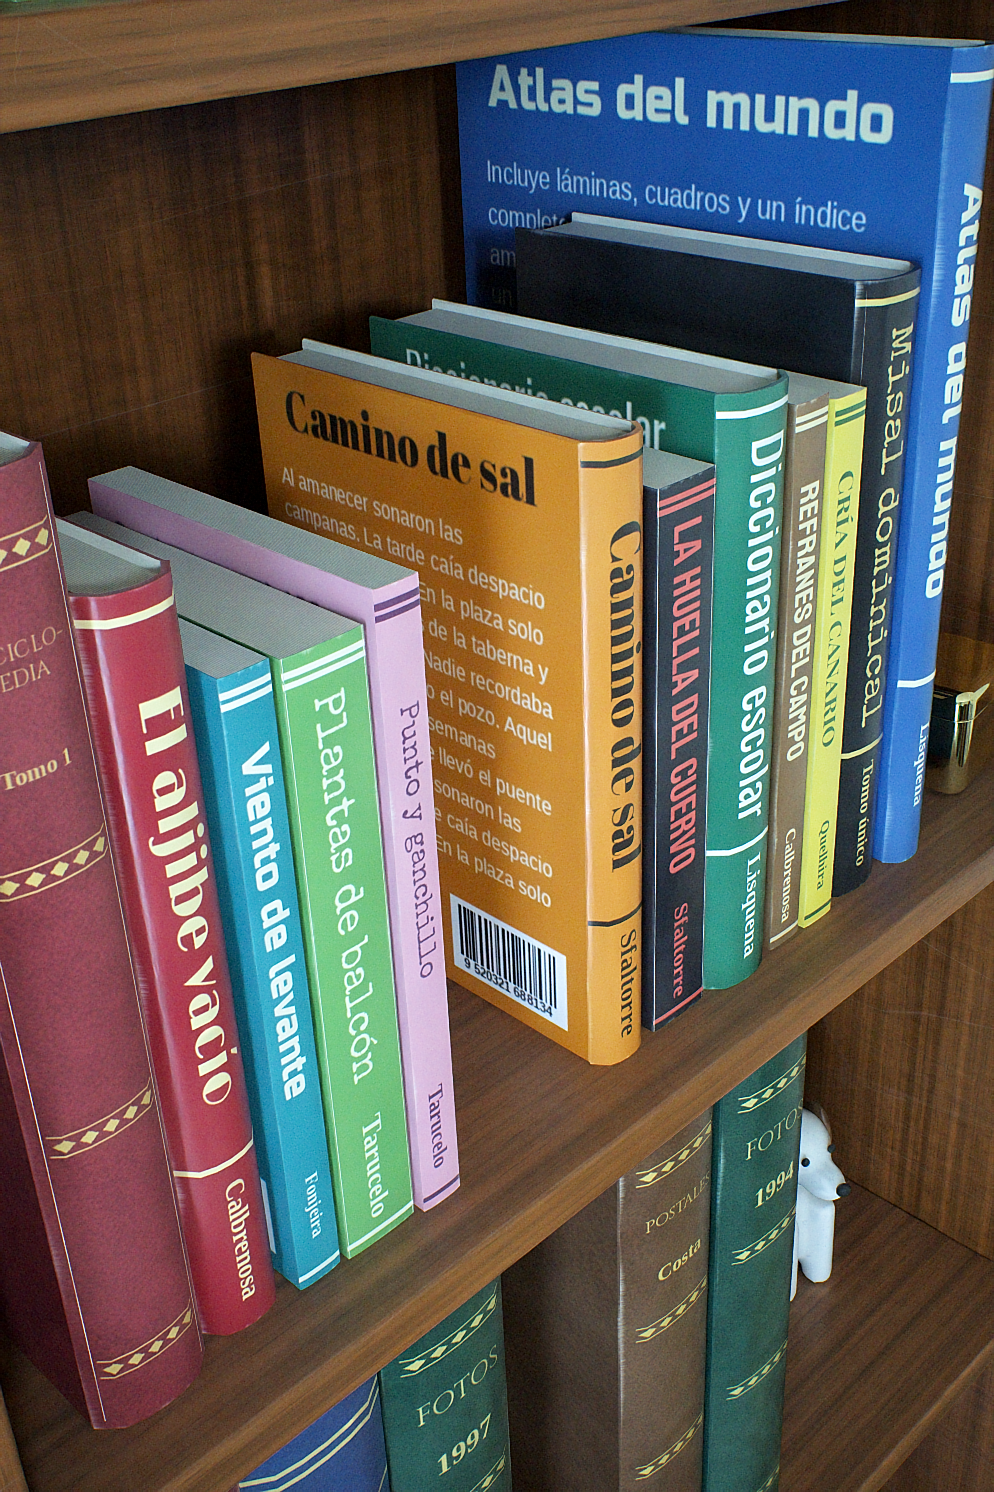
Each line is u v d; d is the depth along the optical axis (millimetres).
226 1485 430
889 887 635
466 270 693
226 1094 422
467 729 531
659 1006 561
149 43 284
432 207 716
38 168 581
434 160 708
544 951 546
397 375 521
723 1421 717
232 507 450
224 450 678
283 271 670
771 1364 722
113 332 623
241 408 677
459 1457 563
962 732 674
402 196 702
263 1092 438
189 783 380
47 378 609
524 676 500
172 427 656
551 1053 556
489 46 338
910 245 541
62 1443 427
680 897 547
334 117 664
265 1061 430
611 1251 617
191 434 663
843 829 616
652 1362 648
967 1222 913
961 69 509
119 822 376
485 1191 501
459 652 519
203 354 655
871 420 540
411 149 697
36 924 356
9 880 348
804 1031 644
